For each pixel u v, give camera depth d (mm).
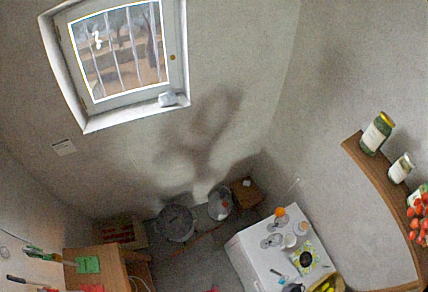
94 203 1134
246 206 1480
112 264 705
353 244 552
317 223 884
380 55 301
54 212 793
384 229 360
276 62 821
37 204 631
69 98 558
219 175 1527
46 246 543
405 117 267
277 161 1267
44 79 408
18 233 351
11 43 199
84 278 579
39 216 607
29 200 562
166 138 944
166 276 1258
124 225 1453
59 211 861
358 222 542
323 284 536
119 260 734
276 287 625
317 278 605
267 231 903
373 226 435
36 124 502
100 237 1266
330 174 752
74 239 898
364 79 426
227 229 1667
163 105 792
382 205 400
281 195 1298
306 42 660
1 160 378
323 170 804
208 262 1394
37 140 553
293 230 886
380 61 313
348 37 414
